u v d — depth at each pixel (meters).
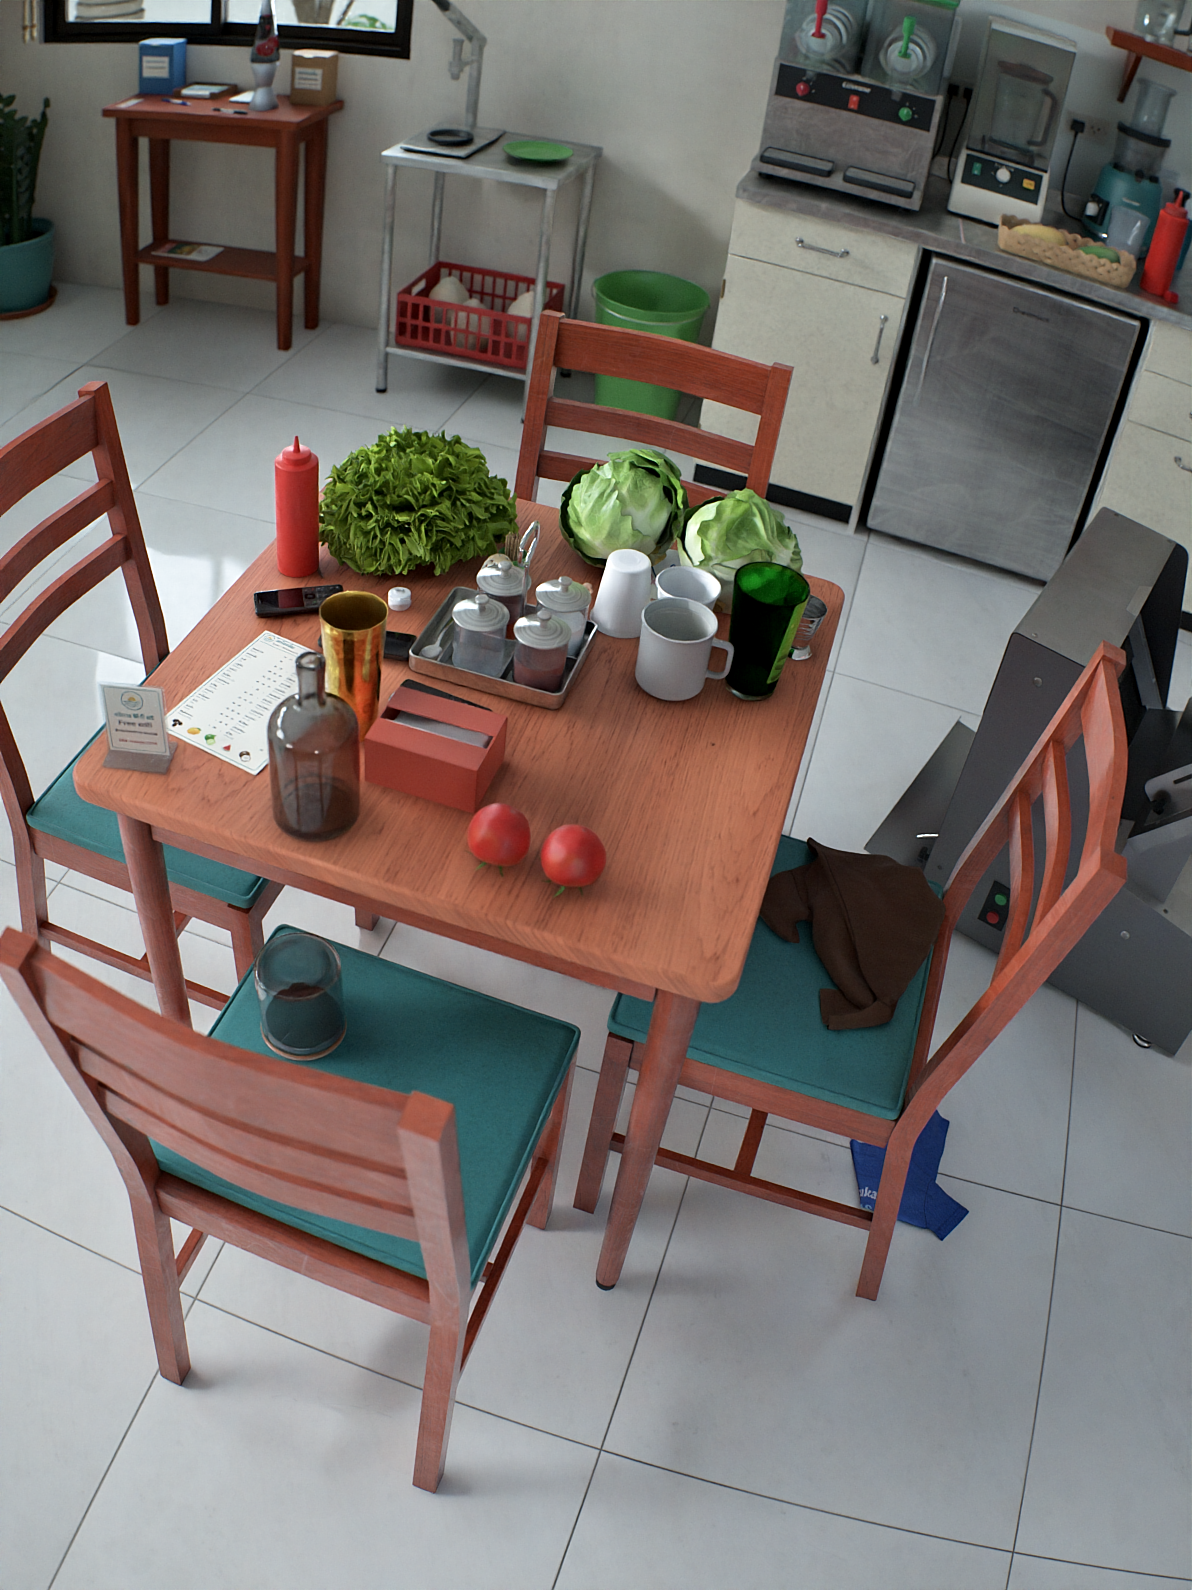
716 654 1.634
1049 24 2.789
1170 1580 1.504
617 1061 1.630
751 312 3.027
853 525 3.343
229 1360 1.644
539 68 3.275
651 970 1.266
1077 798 2.051
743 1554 1.527
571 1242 1.853
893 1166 1.601
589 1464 1.605
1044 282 2.766
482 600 1.487
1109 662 1.481
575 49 3.211
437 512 1.606
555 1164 1.740
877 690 2.883
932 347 2.945
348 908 2.260
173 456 3.294
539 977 2.203
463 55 3.300
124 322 3.902
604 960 1.275
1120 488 3.014
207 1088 0.993
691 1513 1.566
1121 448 2.946
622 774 1.456
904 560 3.301
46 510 3.059
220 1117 1.070
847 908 1.703
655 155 3.365
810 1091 1.550
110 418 1.727
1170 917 2.067
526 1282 1.797
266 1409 1.601
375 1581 1.447
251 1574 1.427
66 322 3.887
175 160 3.734
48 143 3.785
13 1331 1.611
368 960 1.609
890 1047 1.600
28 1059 1.943
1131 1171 2.029
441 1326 1.322
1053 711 1.995
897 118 2.739
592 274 3.660
